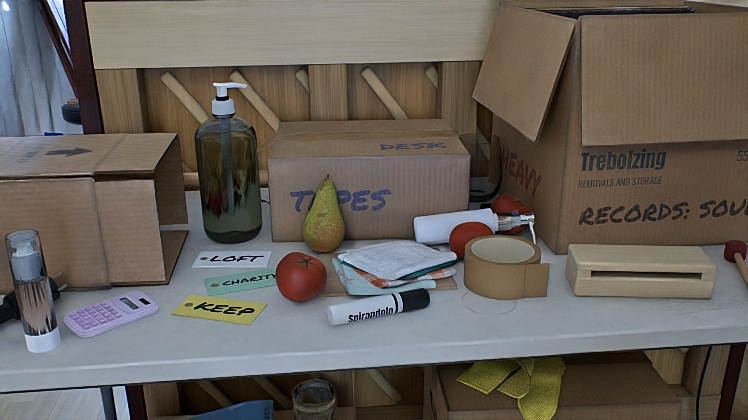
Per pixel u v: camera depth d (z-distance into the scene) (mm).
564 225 966
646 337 790
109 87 1225
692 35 886
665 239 997
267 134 1344
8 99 3133
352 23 1232
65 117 3237
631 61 879
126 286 898
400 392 1595
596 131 884
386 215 1026
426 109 1361
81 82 1215
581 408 998
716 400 1635
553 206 979
